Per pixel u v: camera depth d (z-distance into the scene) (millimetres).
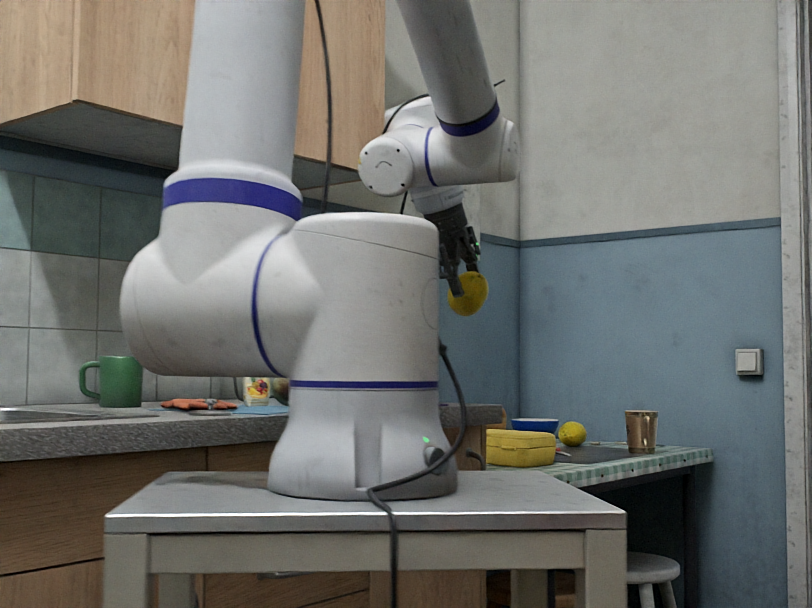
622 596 845
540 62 3203
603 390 2991
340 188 2518
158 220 2051
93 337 1916
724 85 2795
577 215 3083
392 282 934
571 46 3130
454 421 1863
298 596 1570
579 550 845
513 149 1518
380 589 1733
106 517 807
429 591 1847
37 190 1831
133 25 1662
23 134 1804
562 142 3133
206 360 1013
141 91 1670
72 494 1253
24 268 1805
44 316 1834
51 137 1826
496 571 3037
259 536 820
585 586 846
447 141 1500
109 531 807
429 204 1691
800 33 2671
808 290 2648
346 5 2105
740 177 2750
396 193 1541
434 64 1362
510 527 839
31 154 1829
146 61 1681
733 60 2782
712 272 2788
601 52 3059
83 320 1900
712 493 2754
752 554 2672
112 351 1950
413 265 948
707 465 2767
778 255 2670
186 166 1048
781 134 2669
